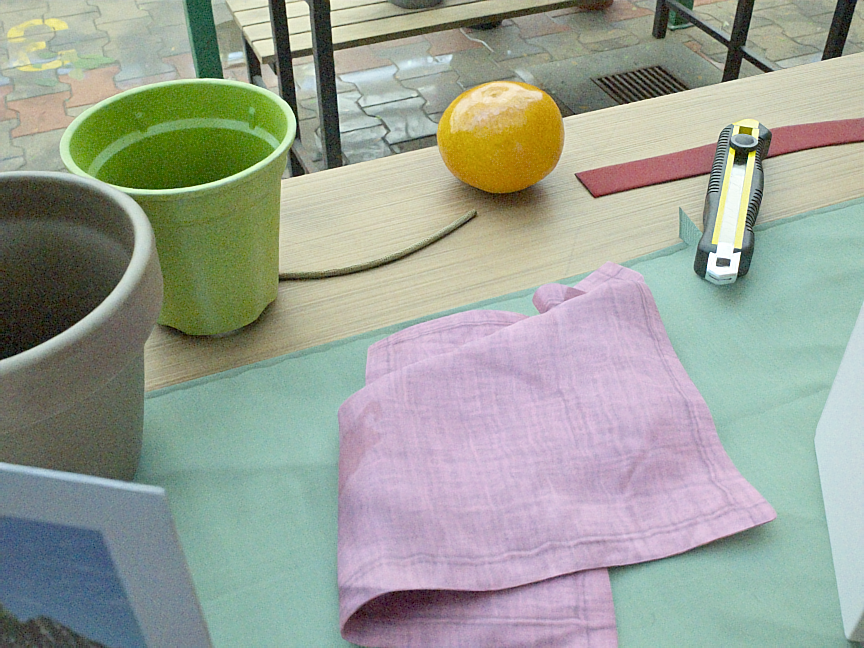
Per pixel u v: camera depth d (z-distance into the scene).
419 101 2.461
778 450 0.371
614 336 0.389
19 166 2.244
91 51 2.705
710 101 0.585
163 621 0.192
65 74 2.602
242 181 0.363
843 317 0.430
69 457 0.311
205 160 0.439
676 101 0.585
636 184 0.514
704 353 0.414
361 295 0.447
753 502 0.344
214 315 0.413
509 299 0.442
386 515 0.320
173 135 0.430
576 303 0.394
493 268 0.462
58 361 0.272
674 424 0.367
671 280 0.452
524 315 0.418
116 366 0.292
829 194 0.507
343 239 0.481
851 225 0.484
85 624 0.199
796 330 0.424
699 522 0.341
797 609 0.319
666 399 0.372
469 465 0.350
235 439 0.378
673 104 0.583
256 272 0.410
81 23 2.850
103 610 0.193
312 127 2.366
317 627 0.316
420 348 0.394
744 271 0.447
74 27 2.829
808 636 0.311
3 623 0.205
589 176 0.520
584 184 0.514
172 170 0.437
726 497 0.350
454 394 0.370
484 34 2.762
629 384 0.374
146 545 0.174
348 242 0.479
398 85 2.529
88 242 0.348
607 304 0.396
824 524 0.344
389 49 2.693
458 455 0.352
